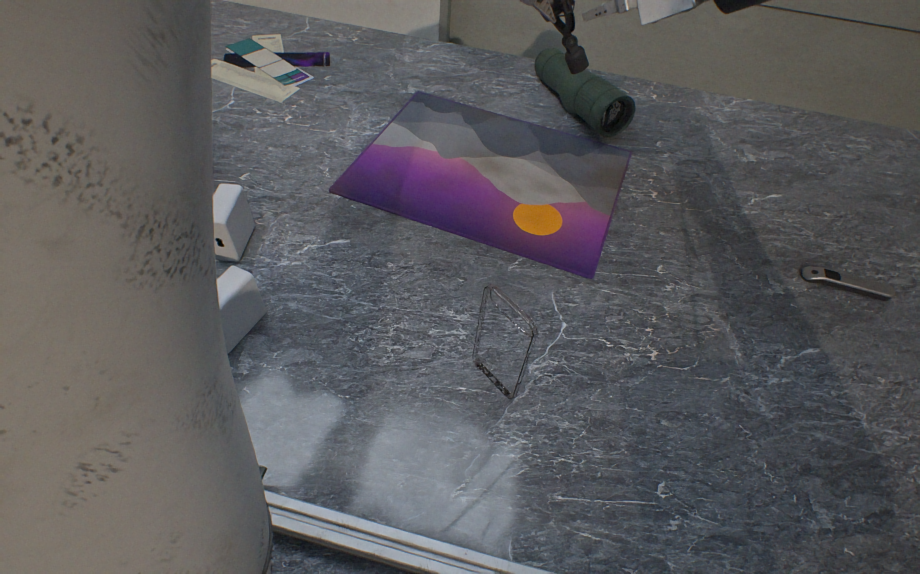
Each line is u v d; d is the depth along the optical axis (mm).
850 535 551
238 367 626
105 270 113
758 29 1329
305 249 757
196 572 181
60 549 143
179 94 113
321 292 708
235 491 193
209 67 127
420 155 916
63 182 98
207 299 154
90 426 130
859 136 1068
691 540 536
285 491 538
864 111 1416
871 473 597
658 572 514
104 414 132
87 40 89
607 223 837
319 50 1135
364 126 964
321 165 882
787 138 1043
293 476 548
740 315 736
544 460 579
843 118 1110
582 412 620
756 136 1039
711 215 872
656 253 804
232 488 191
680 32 1378
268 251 749
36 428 122
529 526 533
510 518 537
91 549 147
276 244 759
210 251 151
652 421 620
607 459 585
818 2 1247
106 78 95
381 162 896
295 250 754
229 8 1233
